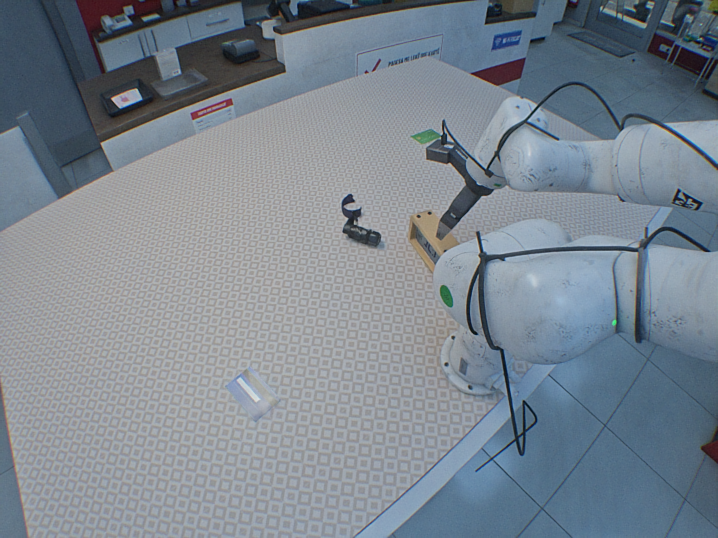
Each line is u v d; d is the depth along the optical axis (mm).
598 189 482
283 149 1060
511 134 485
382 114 1199
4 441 1258
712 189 262
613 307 291
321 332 687
